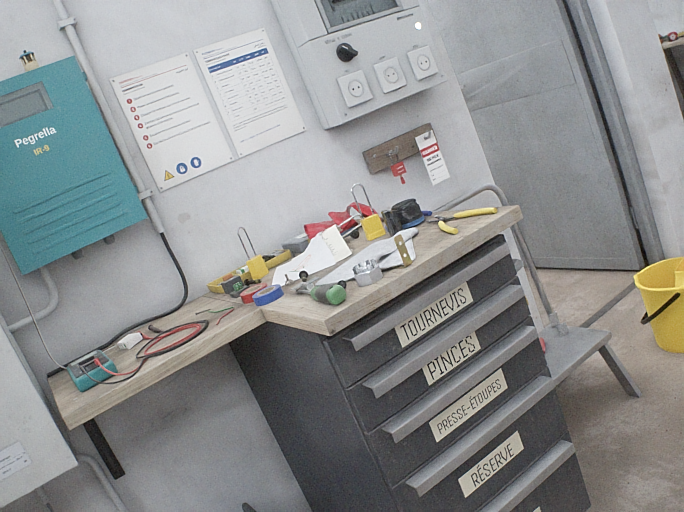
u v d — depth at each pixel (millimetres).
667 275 2150
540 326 2183
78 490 1443
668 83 2573
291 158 1711
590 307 2620
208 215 1599
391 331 1147
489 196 2059
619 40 2405
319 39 1624
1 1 1344
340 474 1361
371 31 1702
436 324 1197
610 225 2760
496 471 1280
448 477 1218
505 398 1296
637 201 2640
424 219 1425
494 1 2709
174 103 1548
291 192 1712
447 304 1209
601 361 2184
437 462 1187
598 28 2448
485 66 2935
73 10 1425
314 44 1617
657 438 1677
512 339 1269
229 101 1619
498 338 1277
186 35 1562
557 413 1368
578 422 1907
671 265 2135
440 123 1957
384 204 1858
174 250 1558
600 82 2523
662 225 2626
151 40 1519
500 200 1982
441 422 1206
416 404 1173
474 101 3103
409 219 1380
